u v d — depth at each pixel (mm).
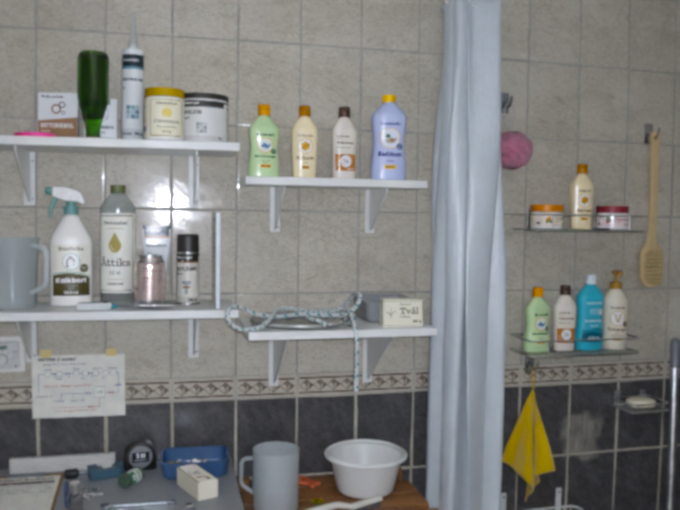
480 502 1728
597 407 1997
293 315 1625
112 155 1663
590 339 1842
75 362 1668
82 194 1653
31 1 1604
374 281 1827
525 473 1888
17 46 1603
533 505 1967
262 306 1764
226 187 1728
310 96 1763
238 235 1741
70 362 1665
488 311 1749
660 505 2065
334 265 1800
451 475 1706
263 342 1769
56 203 1641
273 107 1744
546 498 1975
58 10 1619
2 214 1615
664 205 2012
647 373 2029
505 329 1745
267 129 1637
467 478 1758
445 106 1740
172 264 1709
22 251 1629
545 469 1871
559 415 1970
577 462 1991
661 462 2057
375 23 1791
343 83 1780
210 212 1723
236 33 1714
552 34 1904
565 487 1988
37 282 1641
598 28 1935
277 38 1737
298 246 1777
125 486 1537
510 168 1831
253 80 1729
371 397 1841
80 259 1566
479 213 1685
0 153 1607
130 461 1636
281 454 1795
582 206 1863
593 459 2003
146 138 1523
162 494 1517
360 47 1785
